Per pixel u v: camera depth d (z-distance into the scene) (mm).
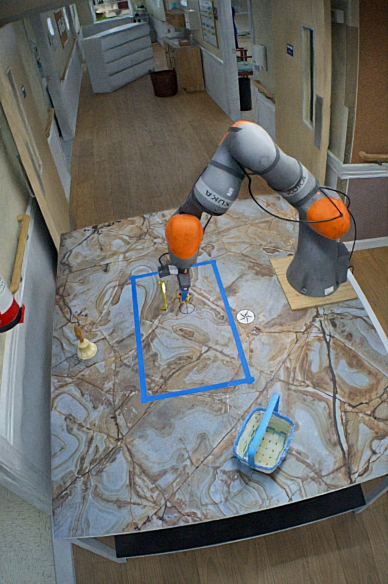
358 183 2473
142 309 1710
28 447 1770
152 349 1581
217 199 1220
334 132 2298
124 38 5588
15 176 2283
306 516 1690
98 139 4783
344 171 2381
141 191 3815
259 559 1802
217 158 1194
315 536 1822
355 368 1405
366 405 1311
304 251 1514
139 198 3742
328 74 1835
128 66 6043
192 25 4600
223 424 1357
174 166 4044
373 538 1745
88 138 4860
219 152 1191
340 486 1161
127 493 1254
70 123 4791
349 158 2302
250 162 1090
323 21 1553
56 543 1971
